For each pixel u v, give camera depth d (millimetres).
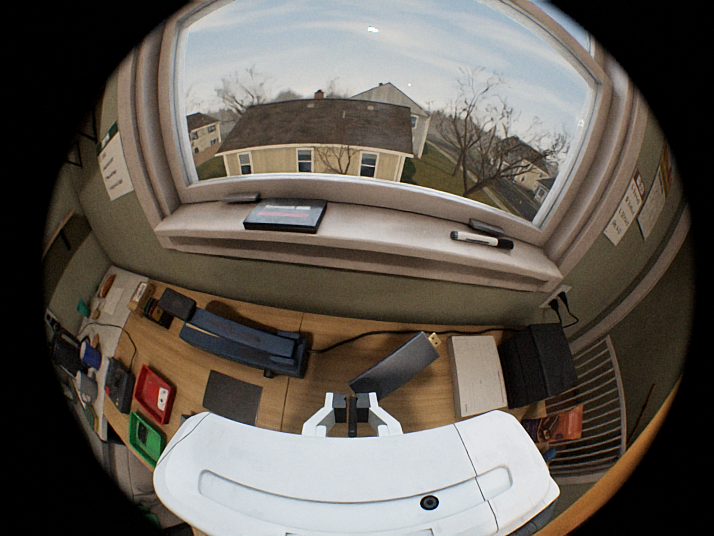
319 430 83
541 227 297
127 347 227
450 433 73
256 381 325
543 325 337
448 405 342
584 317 557
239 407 276
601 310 520
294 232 237
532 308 458
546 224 282
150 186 176
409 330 455
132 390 159
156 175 170
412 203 291
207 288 445
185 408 224
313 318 450
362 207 298
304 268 361
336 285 397
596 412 559
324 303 454
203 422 57
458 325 486
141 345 260
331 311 482
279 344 303
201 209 261
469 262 261
